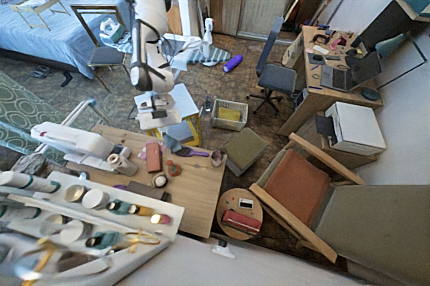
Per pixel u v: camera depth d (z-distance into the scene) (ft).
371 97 4.155
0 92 2.021
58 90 7.326
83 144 1.970
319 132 4.132
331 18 8.253
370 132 3.745
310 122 5.015
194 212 2.356
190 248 1.573
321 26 5.996
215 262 1.318
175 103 3.911
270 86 5.575
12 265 0.340
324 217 3.552
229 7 8.835
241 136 4.900
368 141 3.613
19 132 2.551
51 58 7.282
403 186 2.833
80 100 7.059
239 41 9.978
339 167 3.780
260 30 9.533
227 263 1.399
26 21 6.590
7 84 2.092
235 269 1.280
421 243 2.122
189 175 2.643
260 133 6.444
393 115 3.891
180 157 2.805
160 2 1.825
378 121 4.240
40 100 2.582
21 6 6.031
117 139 2.954
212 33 10.377
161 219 1.416
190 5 6.486
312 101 4.580
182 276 0.847
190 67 8.499
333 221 3.294
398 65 4.080
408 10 3.268
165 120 2.349
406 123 3.568
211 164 2.755
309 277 1.866
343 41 5.501
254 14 8.914
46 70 7.731
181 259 1.136
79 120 6.503
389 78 4.232
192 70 8.375
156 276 0.761
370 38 4.541
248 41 10.010
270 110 7.098
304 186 3.896
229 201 3.370
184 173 2.658
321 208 3.774
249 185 5.343
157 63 2.693
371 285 2.886
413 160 3.276
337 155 4.194
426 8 3.229
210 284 0.848
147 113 2.303
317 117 4.392
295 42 7.560
